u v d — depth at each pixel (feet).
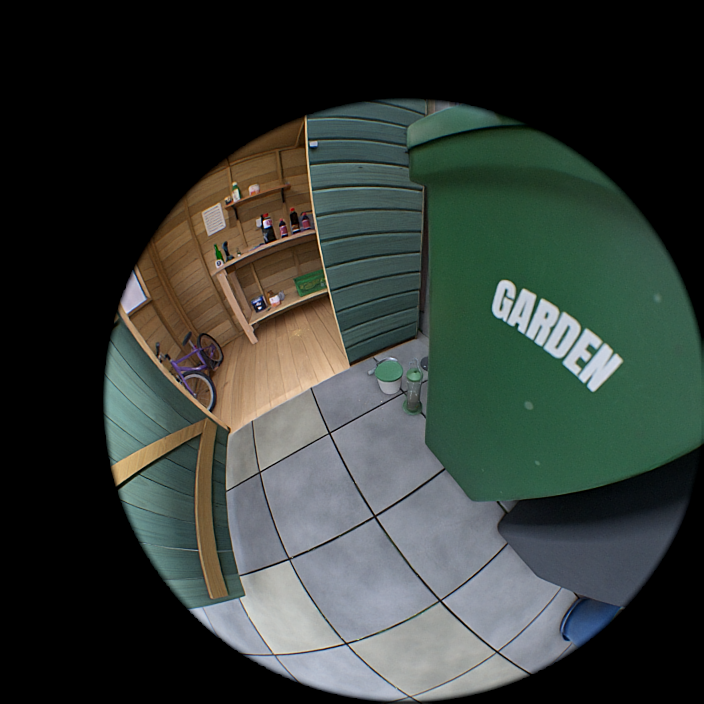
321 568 1.530
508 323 0.571
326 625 0.978
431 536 1.877
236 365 3.877
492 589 1.338
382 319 3.258
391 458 2.530
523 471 0.893
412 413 2.972
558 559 0.789
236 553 1.342
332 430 2.789
